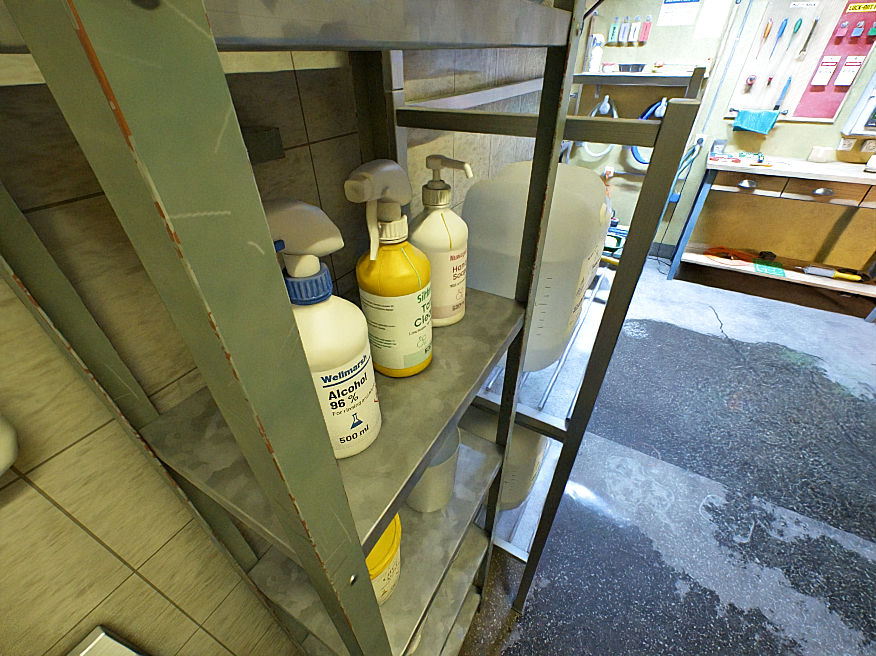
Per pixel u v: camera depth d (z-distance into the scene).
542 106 0.405
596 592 1.288
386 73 0.516
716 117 2.679
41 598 0.370
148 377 0.396
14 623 0.356
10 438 0.285
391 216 0.336
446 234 0.424
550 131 0.414
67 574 0.384
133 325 0.369
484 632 1.203
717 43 2.488
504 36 0.238
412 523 0.629
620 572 1.336
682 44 2.573
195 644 0.570
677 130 0.392
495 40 0.230
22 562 0.347
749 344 2.351
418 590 0.551
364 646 0.338
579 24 0.343
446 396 0.398
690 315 2.614
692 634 1.192
